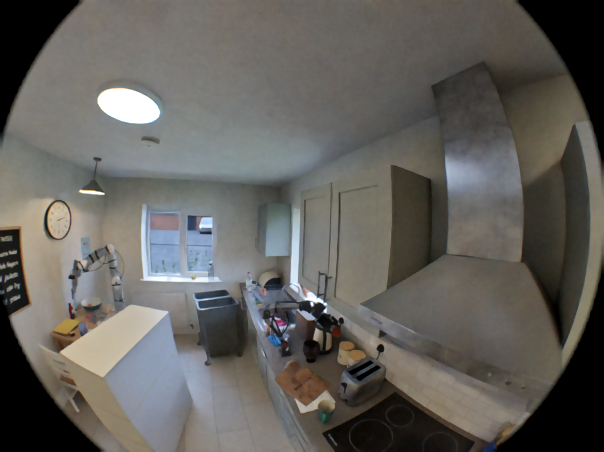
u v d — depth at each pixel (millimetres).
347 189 861
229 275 2642
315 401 701
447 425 351
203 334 1803
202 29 325
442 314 336
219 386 1417
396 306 451
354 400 644
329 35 381
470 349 219
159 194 2220
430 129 735
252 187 2809
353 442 416
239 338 2445
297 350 1193
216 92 650
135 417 393
